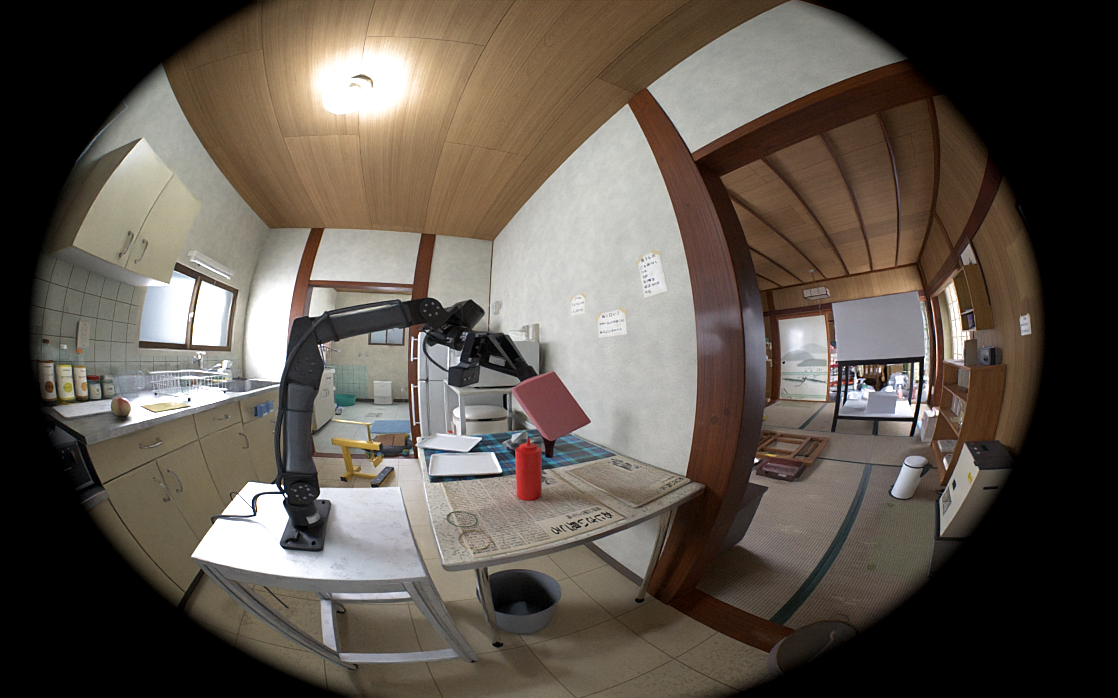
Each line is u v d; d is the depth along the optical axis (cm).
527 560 75.0
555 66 54.9
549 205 140.0
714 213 53.7
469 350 48.0
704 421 55.1
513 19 28.0
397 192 147.8
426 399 160.3
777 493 97.1
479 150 113.5
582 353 106.5
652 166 70.9
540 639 25.8
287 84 33.7
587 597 48.4
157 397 41.0
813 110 20.7
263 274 157.0
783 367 352.0
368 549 24.4
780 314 360.7
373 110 69.8
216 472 49.9
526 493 50.4
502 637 26.3
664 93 56.4
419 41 34.1
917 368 167.6
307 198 131.6
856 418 140.7
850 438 131.7
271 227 157.6
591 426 96.9
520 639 25.7
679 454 60.2
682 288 65.6
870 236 130.7
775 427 220.0
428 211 179.5
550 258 135.9
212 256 94.5
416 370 204.5
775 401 342.5
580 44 41.4
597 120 89.0
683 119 54.3
